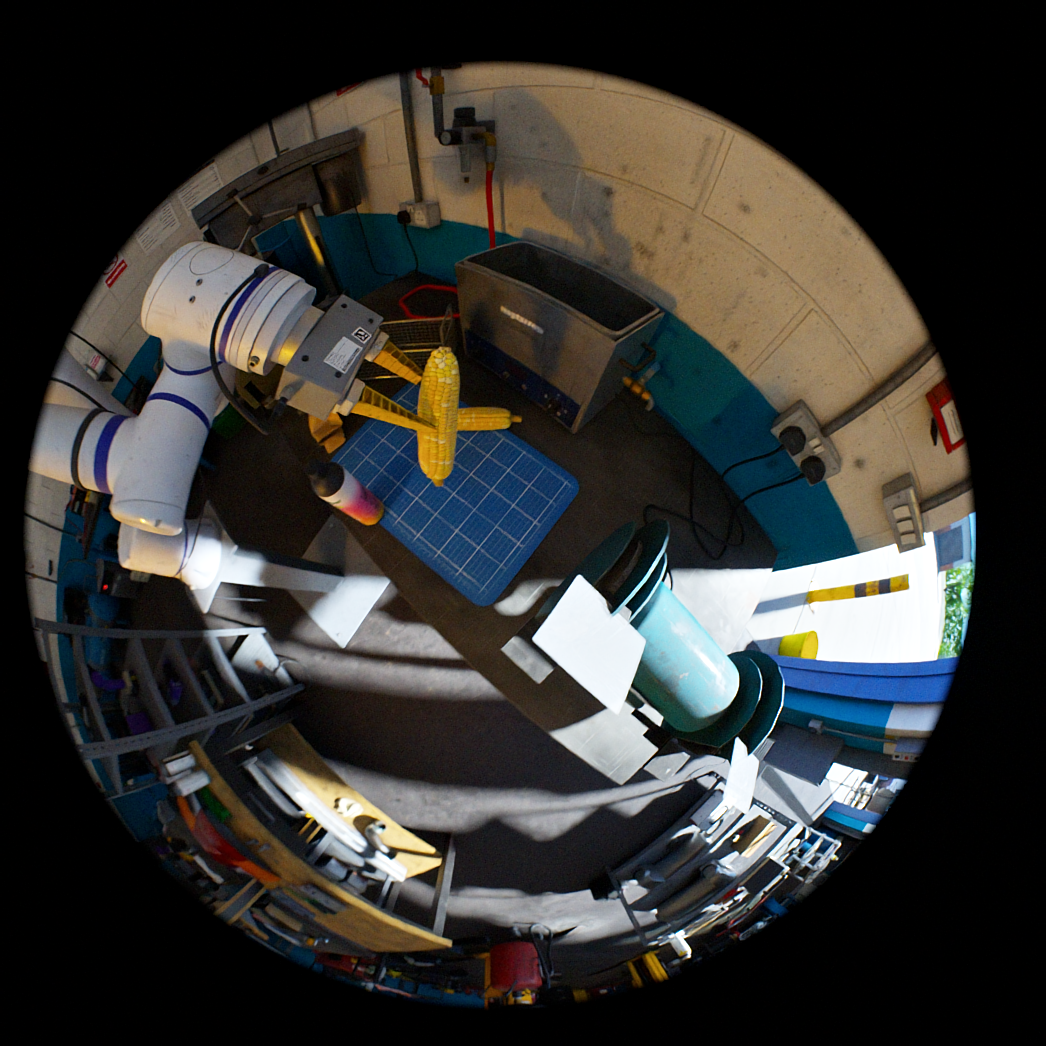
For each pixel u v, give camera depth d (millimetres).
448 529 518
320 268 612
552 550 516
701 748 259
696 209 165
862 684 428
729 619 490
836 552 365
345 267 991
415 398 578
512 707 1262
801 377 258
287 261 1106
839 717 474
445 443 321
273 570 824
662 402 588
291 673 1251
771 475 453
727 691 253
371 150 228
